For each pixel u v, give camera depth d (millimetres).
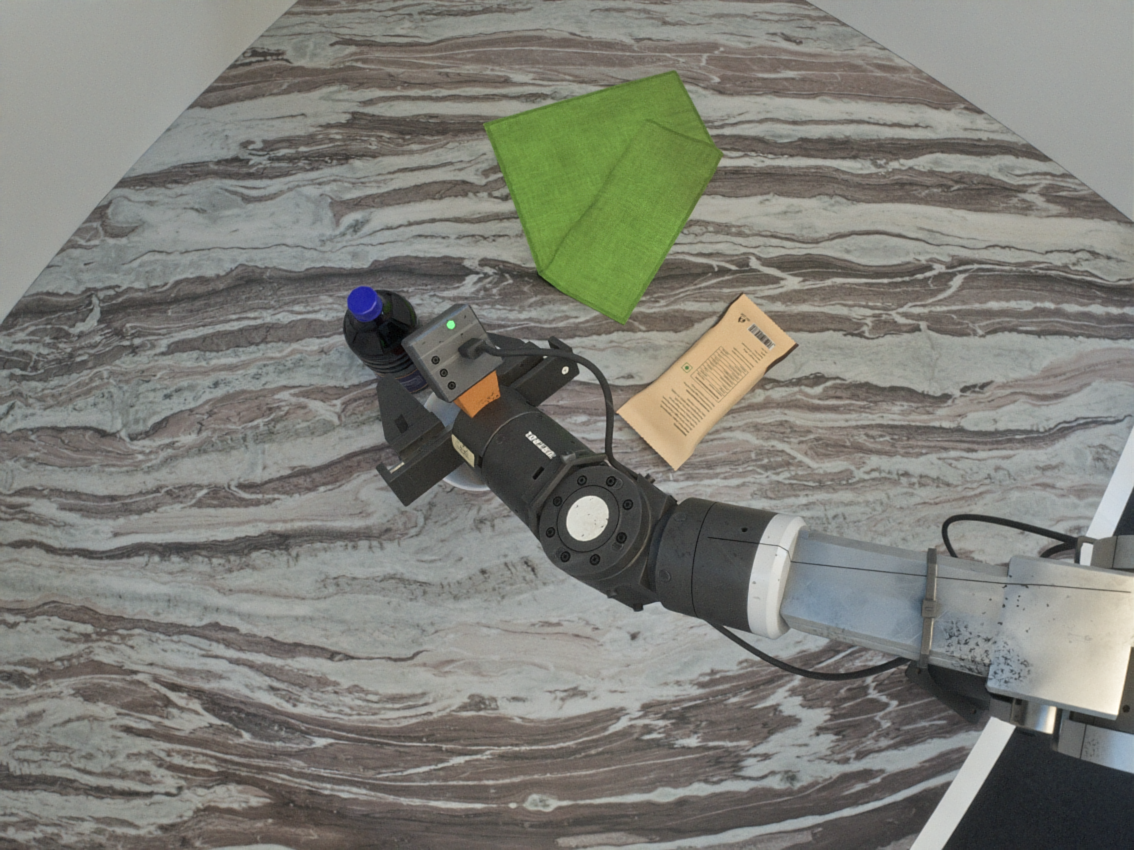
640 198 680
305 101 719
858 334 656
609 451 354
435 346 374
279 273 673
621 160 692
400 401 461
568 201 686
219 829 559
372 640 597
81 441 637
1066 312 662
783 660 591
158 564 611
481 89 719
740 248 676
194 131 713
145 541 615
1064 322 659
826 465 628
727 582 292
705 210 685
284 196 692
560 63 726
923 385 645
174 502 623
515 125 707
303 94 721
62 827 555
